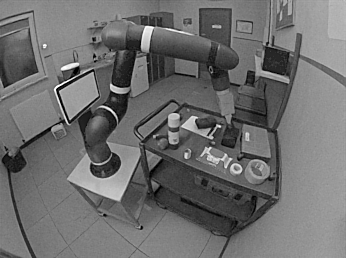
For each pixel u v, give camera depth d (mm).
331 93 239
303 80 487
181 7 3353
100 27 2438
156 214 1059
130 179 728
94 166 721
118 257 699
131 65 634
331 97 238
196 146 714
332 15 173
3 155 1282
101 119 584
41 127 1911
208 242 792
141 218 1025
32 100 1691
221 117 919
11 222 550
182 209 938
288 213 286
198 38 398
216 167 582
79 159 1620
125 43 402
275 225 321
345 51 150
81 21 2088
